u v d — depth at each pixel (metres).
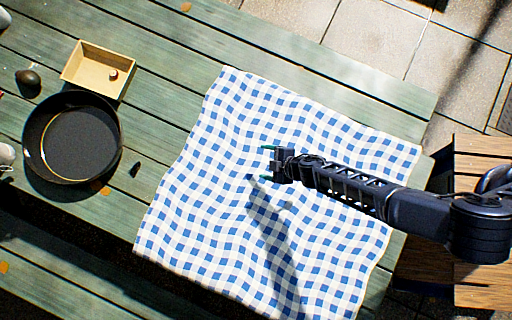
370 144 1.567
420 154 1.570
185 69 1.625
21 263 1.756
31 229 1.785
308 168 1.224
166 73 1.621
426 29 2.499
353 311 1.450
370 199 1.023
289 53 1.971
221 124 1.581
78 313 1.719
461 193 0.869
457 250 0.837
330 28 2.490
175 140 1.566
